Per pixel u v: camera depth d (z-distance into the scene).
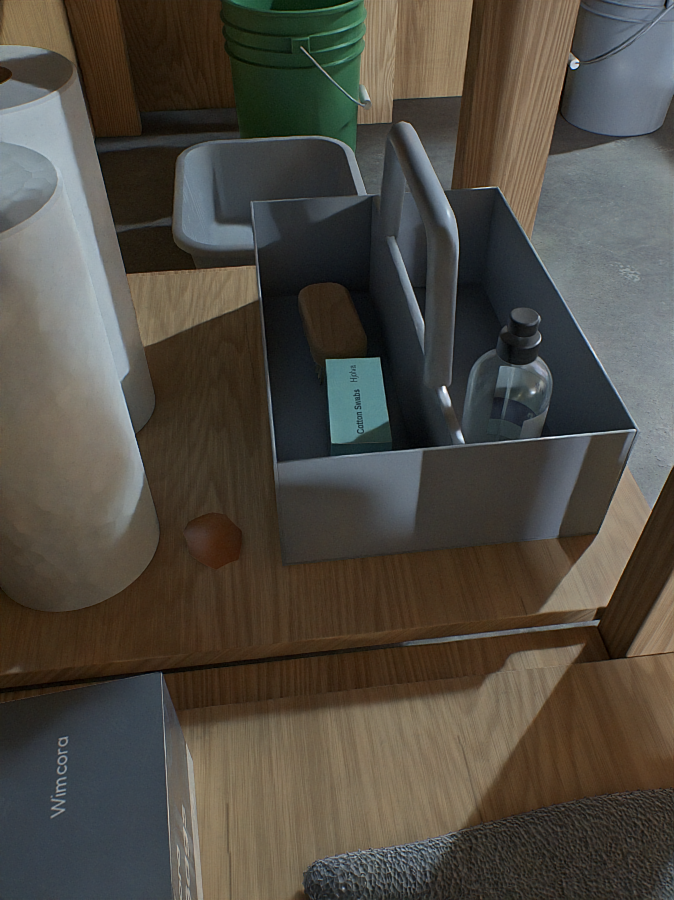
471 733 0.460
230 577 0.539
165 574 0.541
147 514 0.528
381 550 0.547
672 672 0.488
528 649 0.519
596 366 0.539
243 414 0.659
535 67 0.707
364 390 0.550
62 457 0.426
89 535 0.476
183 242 0.995
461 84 1.654
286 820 0.425
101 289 0.539
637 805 0.419
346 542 0.535
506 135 0.751
